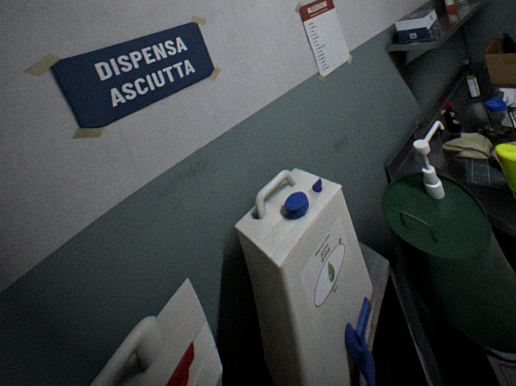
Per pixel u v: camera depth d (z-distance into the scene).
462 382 0.861
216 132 0.783
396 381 0.901
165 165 0.689
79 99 0.595
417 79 1.635
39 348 0.590
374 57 1.361
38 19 0.579
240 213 0.806
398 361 0.908
